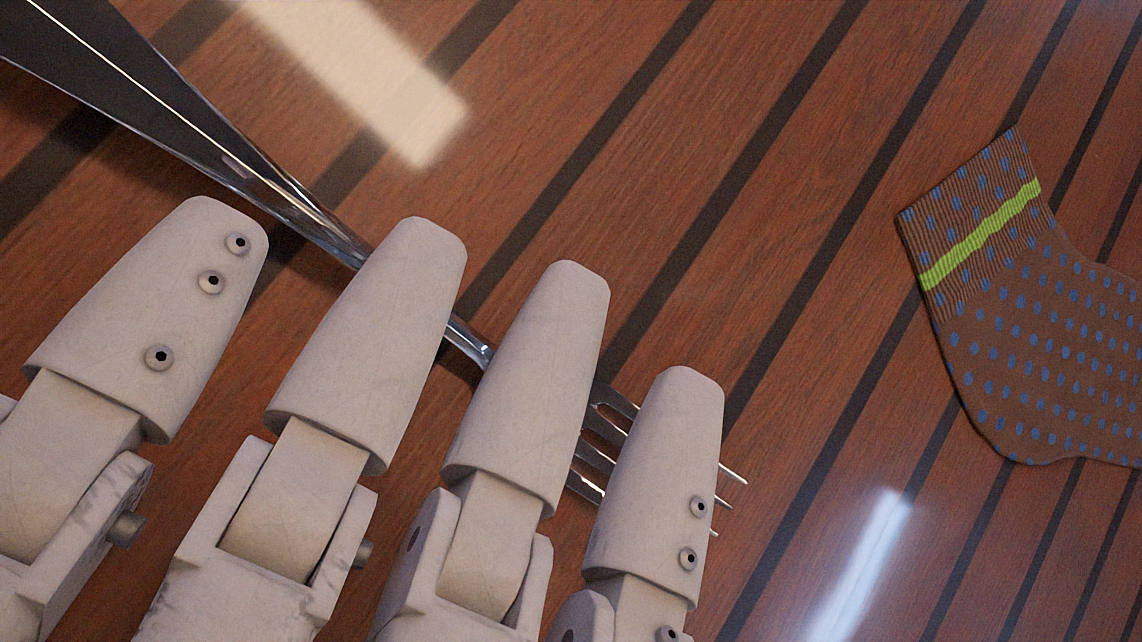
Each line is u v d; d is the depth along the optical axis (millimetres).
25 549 58
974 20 262
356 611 163
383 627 71
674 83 202
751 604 216
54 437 61
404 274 83
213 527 63
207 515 63
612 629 77
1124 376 307
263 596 61
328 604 64
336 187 161
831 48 229
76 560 56
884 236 241
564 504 187
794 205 222
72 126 138
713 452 93
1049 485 286
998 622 272
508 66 179
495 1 177
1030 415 276
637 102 196
